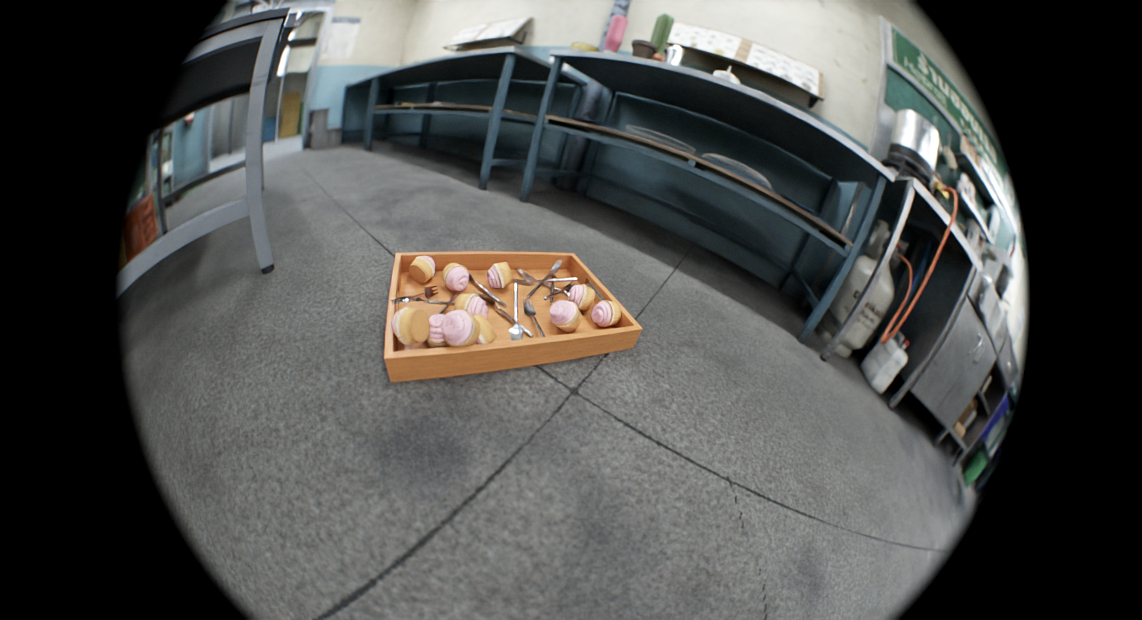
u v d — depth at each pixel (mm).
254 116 235
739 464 411
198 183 394
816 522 287
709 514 323
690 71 754
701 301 948
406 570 178
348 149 2091
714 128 1333
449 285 596
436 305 565
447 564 204
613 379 537
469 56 1125
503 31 1546
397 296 533
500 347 453
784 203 791
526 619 168
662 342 681
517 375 486
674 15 1087
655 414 485
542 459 365
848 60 622
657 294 896
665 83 984
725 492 359
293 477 194
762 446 453
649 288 917
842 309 903
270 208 732
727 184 889
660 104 1432
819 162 935
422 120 2433
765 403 569
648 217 1770
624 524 301
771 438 475
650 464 393
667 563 253
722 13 929
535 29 1553
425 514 249
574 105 1641
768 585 199
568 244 1051
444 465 314
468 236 903
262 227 398
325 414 294
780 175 1231
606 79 1242
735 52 961
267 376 280
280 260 515
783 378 675
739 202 1429
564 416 439
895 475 346
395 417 345
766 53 901
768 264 1456
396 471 280
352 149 2101
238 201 302
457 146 2401
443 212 1037
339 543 164
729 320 887
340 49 1611
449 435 354
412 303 547
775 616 141
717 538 286
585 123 1069
